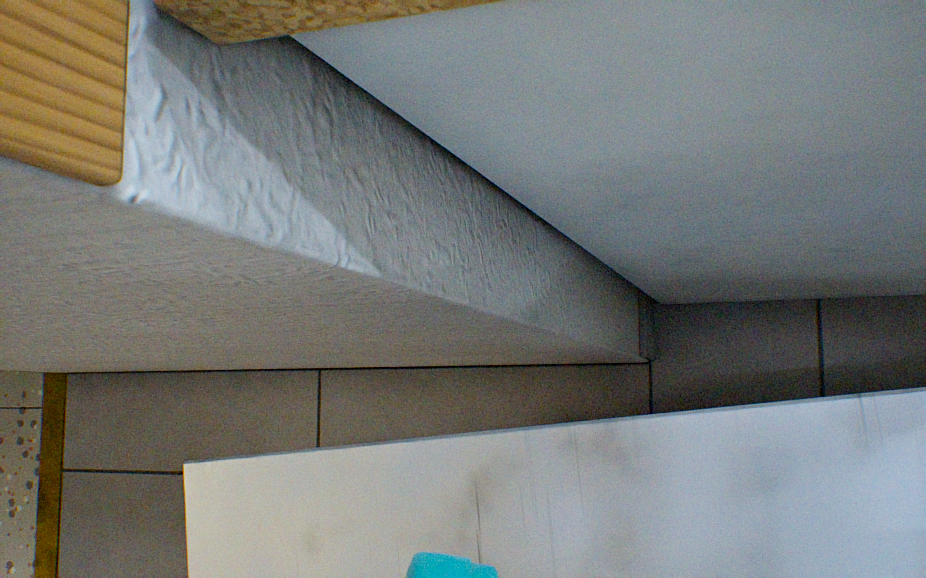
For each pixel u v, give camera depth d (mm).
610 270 855
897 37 299
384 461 406
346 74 332
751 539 351
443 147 464
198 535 434
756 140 413
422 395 1140
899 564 333
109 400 1303
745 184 493
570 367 1080
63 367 1173
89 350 841
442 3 239
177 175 264
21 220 266
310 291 424
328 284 400
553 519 378
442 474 396
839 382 979
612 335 852
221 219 283
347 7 242
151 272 365
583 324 742
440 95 354
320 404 1188
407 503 400
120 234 287
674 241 659
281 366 1145
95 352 870
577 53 312
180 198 265
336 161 355
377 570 402
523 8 277
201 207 274
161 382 1275
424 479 399
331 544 410
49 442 1330
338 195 356
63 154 211
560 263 679
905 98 357
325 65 350
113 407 1299
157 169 256
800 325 998
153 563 1249
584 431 377
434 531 395
